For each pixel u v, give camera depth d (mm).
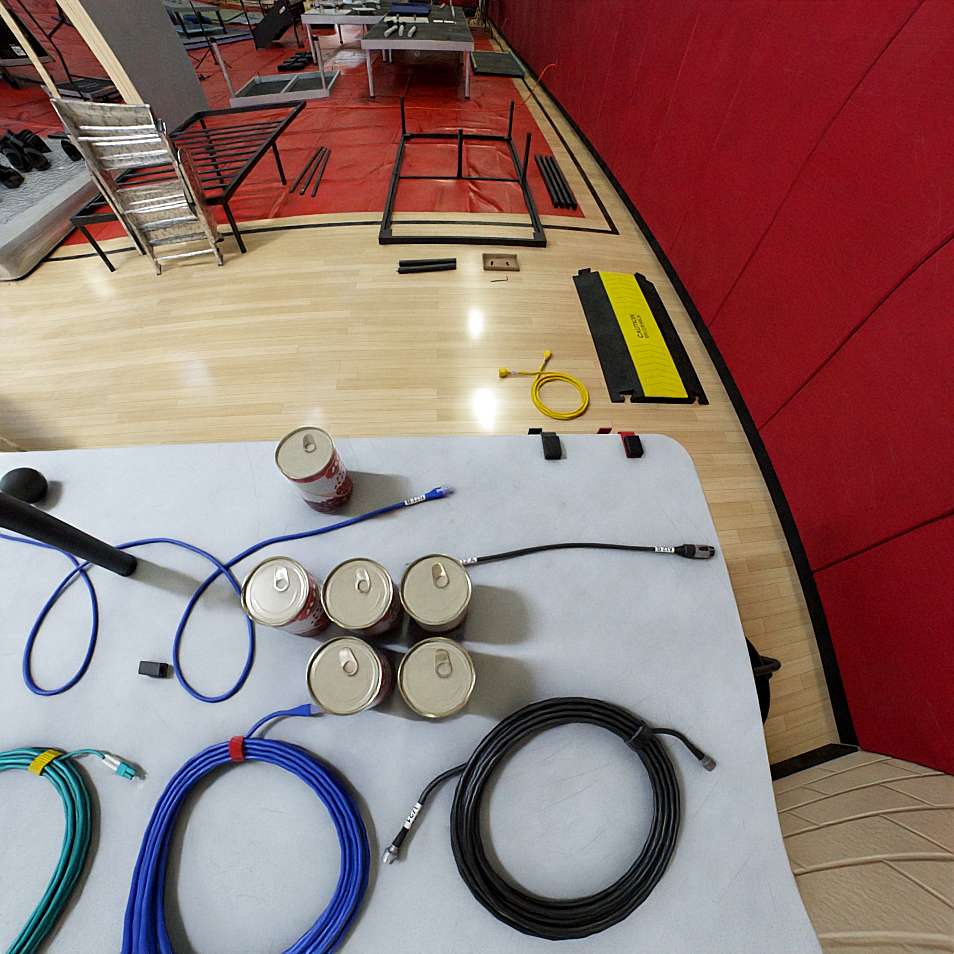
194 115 2486
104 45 2382
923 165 747
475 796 370
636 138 2187
